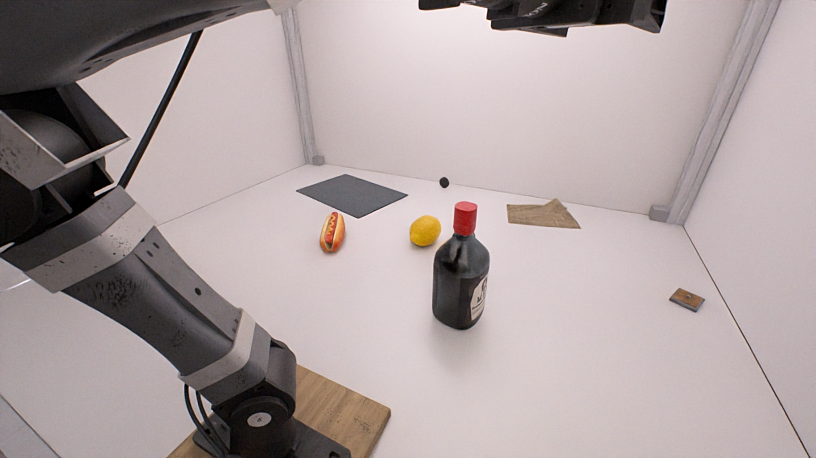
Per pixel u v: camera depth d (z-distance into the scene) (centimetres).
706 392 45.9
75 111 21.9
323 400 43.9
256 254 78.9
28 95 20.5
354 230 89.0
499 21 29.2
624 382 47.6
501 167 108.7
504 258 76.4
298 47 120.9
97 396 46.2
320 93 127.3
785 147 54.5
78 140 21.5
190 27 18.5
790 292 46.9
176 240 85.1
